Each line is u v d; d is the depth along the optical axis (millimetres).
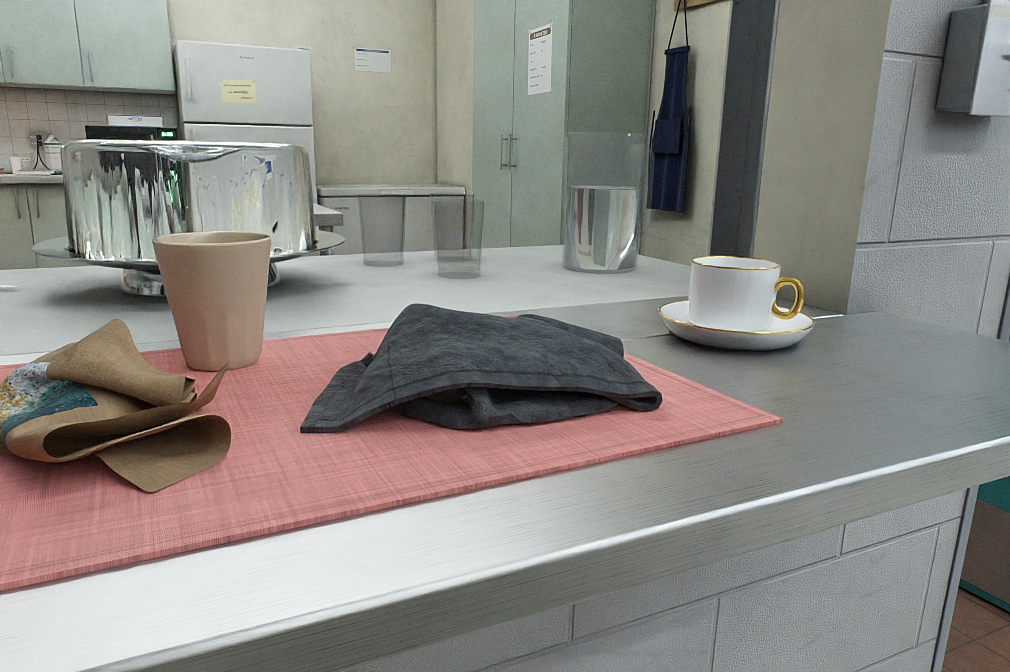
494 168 3693
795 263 861
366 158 5417
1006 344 681
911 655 1040
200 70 4159
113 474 371
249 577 289
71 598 274
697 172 2952
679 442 429
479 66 3743
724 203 985
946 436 450
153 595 276
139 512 333
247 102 4307
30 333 657
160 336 655
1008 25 742
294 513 334
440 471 381
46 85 4221
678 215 3085
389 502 347
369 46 5235
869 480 396
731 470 396
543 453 406
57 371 403
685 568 348
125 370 413
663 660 807
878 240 798
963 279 883
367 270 1038
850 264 793
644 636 784
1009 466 457
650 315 777
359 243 4931
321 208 2430
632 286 948
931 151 801
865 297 811
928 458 419
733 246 1011
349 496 352
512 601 305
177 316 532
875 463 408
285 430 433
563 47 2980
